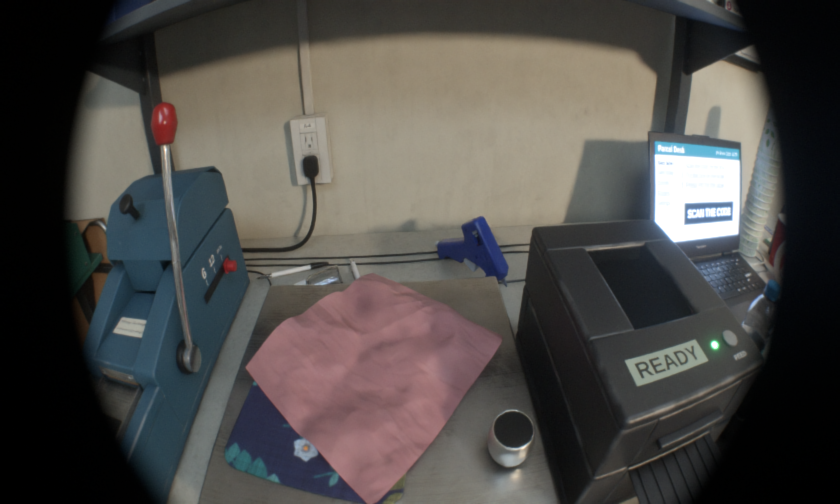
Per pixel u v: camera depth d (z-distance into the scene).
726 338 0.250
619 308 0.308
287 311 0.484
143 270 0.405
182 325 0.375
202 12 0.521
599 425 0.248
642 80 0.680
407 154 0.734
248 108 0.669
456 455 0.316
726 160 0.595
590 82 0.683
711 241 0.611
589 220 0.821
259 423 0.333
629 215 0.822
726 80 0.672
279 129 0.694
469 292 0.515
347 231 0.799
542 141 0.735
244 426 0.327
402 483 0.290
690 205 0.599
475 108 0.701
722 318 0.274
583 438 0.274
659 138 0.584
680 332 0.271
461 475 0.298
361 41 0.635
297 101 0.673
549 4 0.616
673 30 0.628
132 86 0.518
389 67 0.659
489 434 0.301
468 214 0.797
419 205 0.782
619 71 0.673
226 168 0.718
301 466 0.298
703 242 0.609
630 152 0.752
